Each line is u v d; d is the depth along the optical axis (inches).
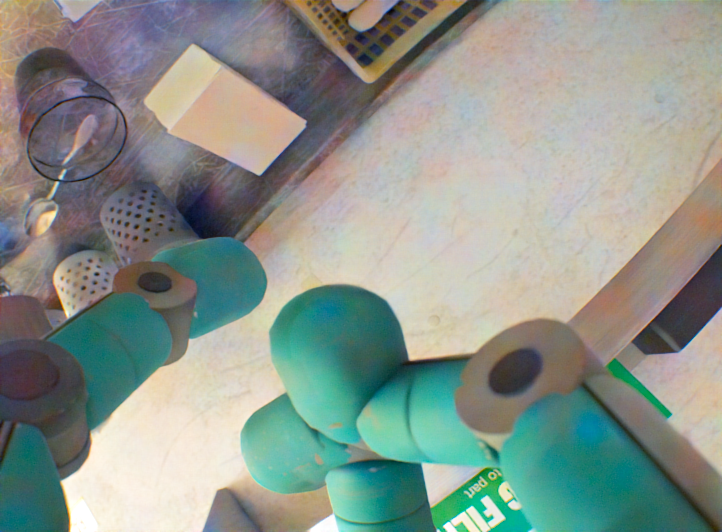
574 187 21.41
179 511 26.03
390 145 25.34
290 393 3.69
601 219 20.69
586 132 21.61
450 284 22.78
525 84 23.20
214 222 26.62
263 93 20.77
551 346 2.65
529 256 21.65
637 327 10.30
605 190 20.84
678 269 10.13
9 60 14.14
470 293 22.35
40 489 2.21
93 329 3.38
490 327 21.71
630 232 20.09
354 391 3.41
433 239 23.50
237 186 26.50
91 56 16.56
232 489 24.95
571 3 23.00
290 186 25.57
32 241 21.10
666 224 10.41
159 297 4.04
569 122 22.01
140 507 27.24
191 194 26.63
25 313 19.31
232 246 4.98
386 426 3.32
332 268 25.19
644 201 20.06
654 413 2.11
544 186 21.96
